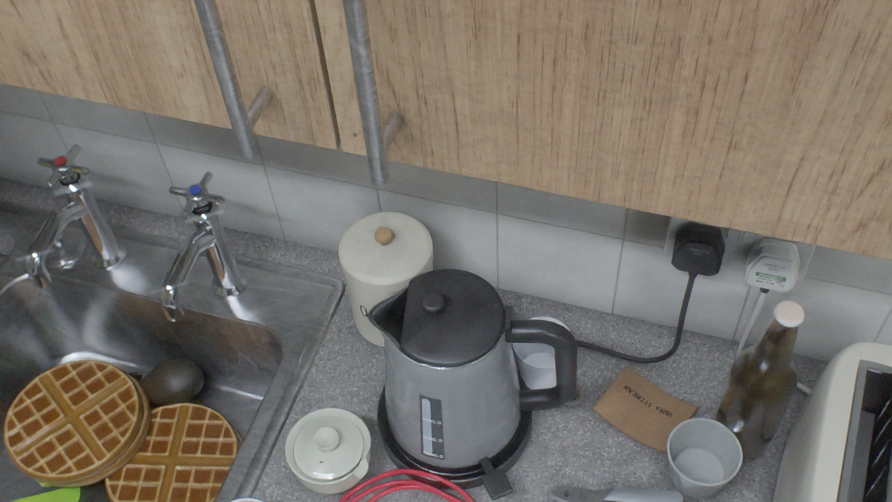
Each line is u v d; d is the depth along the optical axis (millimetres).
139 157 1292
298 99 660
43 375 1336
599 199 648
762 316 1162
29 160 1379
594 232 1135
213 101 689
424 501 1103
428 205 1188
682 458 1115
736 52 526
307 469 1090
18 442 1276
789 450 1051
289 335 1245
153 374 1349
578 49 556
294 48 624
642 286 1186
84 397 1316
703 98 557
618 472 1115
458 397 997
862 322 1117
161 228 1366
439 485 1102
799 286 1102
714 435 1098
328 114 663
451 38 578
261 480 1127
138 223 1374
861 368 966
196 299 1286
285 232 1326
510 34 563
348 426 1119
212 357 1353
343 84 636
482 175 664
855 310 1105
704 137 579
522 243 1191
